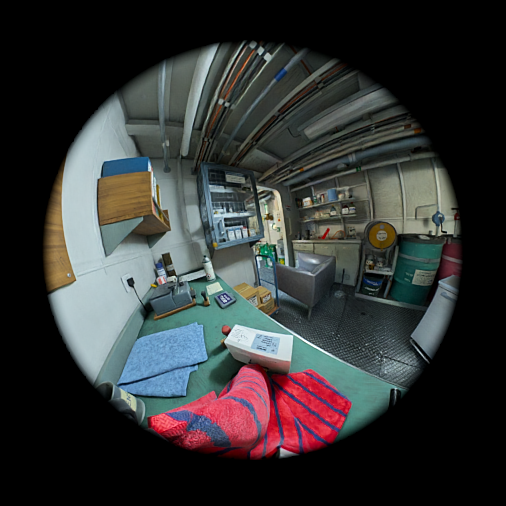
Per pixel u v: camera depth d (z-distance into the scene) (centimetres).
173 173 77.7
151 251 73.9
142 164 25.9
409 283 52.4
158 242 77.8
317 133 50.8
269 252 267.2
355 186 121.2
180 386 10.1
